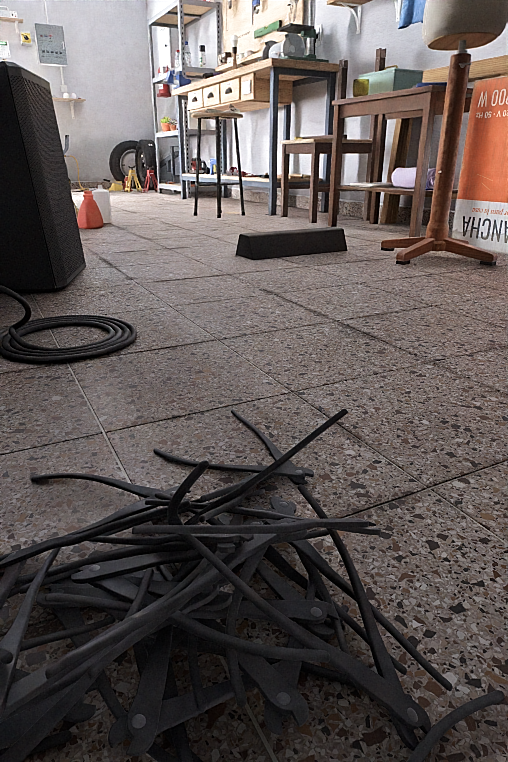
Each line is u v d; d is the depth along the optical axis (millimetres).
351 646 404
